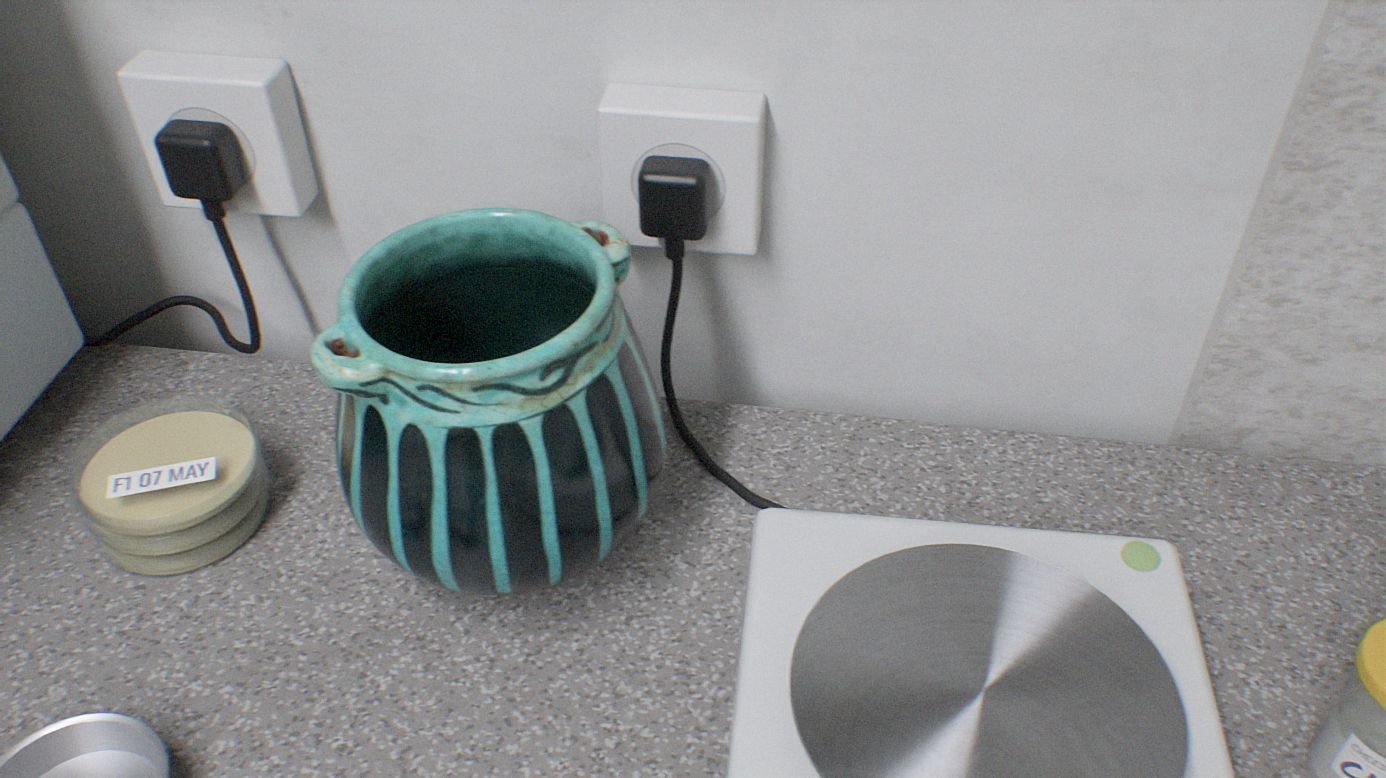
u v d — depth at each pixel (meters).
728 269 0.692
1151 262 0.648
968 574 0.495
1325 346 0.667
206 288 0.763
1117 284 0.660
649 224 0.614
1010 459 0.656
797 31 0.591
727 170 0.614
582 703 0.539
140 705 0.539
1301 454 0.720
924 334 0.702
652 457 0.544
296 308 0.763
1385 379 0.675
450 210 0.694
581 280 0.558
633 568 0.598
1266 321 0.662
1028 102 0.597
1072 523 0.620
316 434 0.673
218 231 0.673
